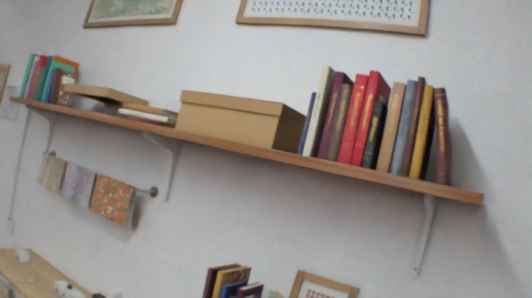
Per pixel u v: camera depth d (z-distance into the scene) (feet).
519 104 2.939
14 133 6.459
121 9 5.363
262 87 4.110
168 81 4.726
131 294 4.573
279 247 3.783
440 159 2.602
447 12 3.321
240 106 3.370
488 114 3.063
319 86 3.097
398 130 2.801
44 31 6.472
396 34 3.531
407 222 3.274
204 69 4.494
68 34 6.012
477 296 2.891
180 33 4.758
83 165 5.285
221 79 4.363
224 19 4.472
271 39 4.142
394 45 3.528
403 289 3.197
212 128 3.491
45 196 5.678
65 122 5.645
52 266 5.378
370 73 2.921
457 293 2.976
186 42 4.687
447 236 3.097
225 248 4.050
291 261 3.707
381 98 3.059
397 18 3.512
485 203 2.985
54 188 5.120
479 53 3.149
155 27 4.990
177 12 4.789
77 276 5.097
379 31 3.595
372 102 2.887
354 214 3.500
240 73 4.259
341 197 3.578
